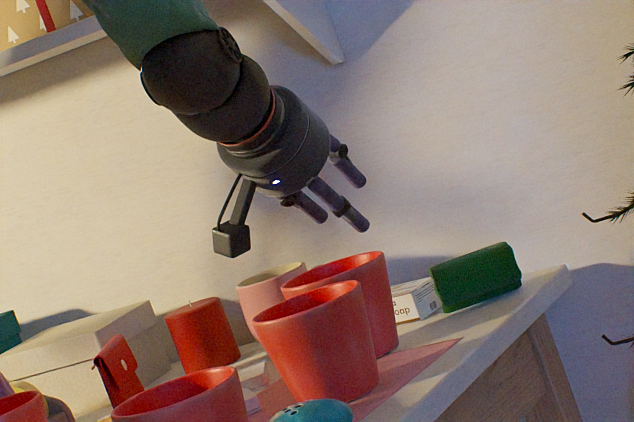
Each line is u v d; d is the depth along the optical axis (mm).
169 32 1252
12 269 2121
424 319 1737
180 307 1921
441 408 1428
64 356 1887
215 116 1307
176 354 2045
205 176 1960
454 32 1779
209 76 1258
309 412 1351
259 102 1303
